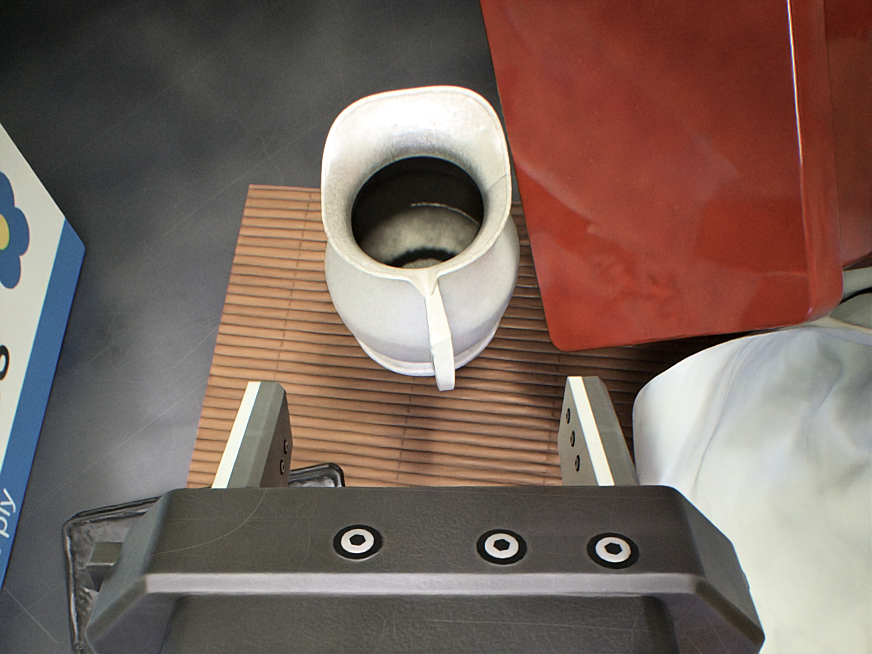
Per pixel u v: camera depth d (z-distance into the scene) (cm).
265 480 17.8
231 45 33.4
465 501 14.4
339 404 29.0
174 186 32.2
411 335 25.6
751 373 24.7
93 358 31.0
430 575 13.2
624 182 21.4
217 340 30.1
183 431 29.9
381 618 13.0
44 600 29.0
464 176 25.0
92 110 33.5
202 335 30.7
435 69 32.1
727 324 21.0
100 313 31.3
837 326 20.8
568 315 24.7
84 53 34.1
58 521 29.6
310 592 13.4
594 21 20.0
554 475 27.6
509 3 21.5
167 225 31.9
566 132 21.9
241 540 14.0
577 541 13.6
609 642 12.4
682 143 19.8
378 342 26.4
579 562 13.2
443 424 28.5
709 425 22.9
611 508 14.1
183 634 13.0
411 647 12.6
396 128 24.3
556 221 23.5
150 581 13.6
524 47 21.7
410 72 32.2
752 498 26.1
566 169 22.4
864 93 20.4
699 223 20.4
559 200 23.1
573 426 19.0
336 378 29.3
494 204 23.6
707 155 19.5
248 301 30.3
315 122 32.2
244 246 30.9
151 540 14.2
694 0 18.2
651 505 14.1
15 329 28.1
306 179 31.7
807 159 18.1
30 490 30.0
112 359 30.9
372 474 28.3
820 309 19.5
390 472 28.3
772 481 25.9
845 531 25.8
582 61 20.7
